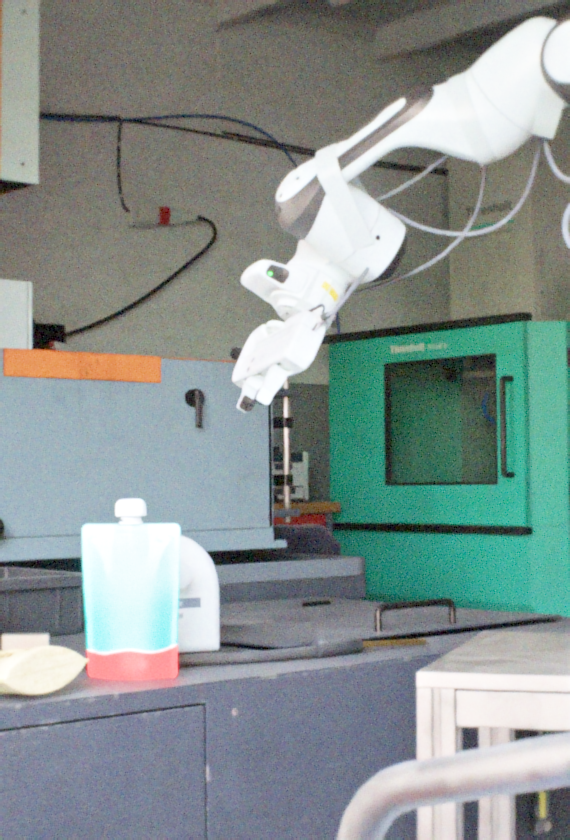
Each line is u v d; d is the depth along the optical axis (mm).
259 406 2714
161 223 5819
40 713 1408
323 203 1785
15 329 2704
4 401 2356
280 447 6298
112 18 5775
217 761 1551
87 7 5696
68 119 5577
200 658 1673
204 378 2630
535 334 5086
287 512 2747
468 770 641
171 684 1527
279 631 1989
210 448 2635
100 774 1452
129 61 5825
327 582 2734
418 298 6900
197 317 6018
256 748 1588
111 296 5737
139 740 1485
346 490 5784
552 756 605
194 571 1795
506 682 1427
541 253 5626
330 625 2066
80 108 5663
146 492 2538
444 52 7037
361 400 5724
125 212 5789
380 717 1715
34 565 2613
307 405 6409
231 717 1566
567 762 598
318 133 6502
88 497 2458
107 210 5735
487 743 1785
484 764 634
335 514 5831
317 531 4714
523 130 1705
